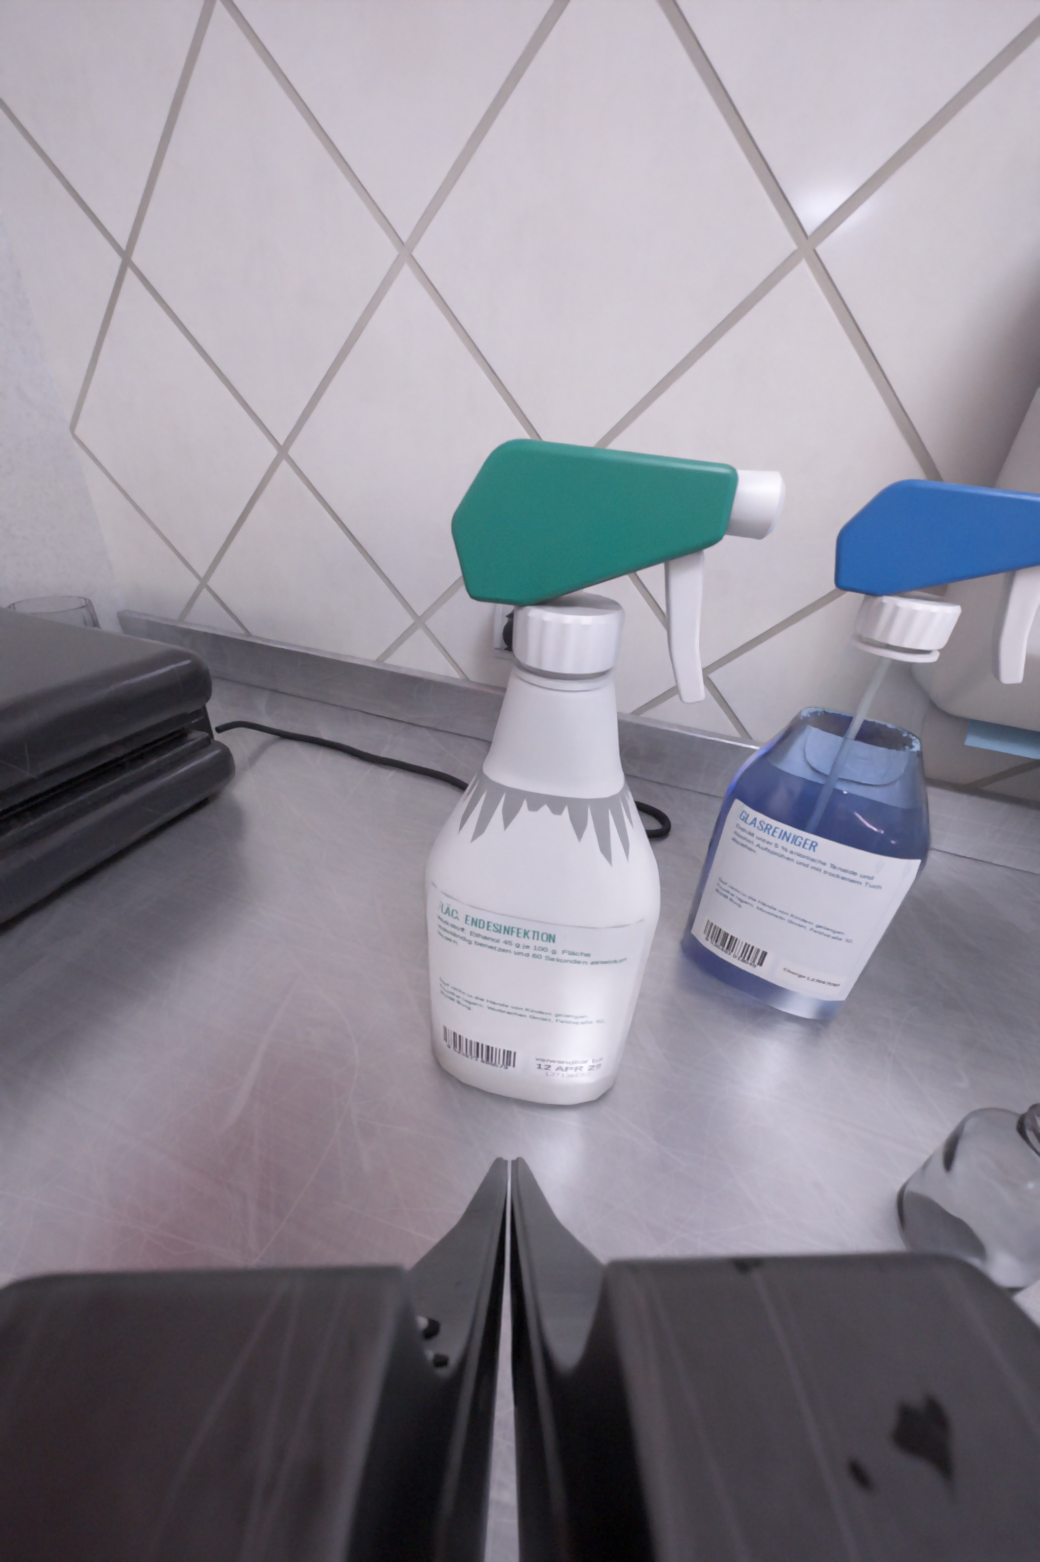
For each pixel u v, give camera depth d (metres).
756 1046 0.281
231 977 0.291
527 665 0.163
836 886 0.250
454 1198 0.214
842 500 0.370
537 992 0.205
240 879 0.354
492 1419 0.078
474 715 0.536
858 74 0.281
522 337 0.387
